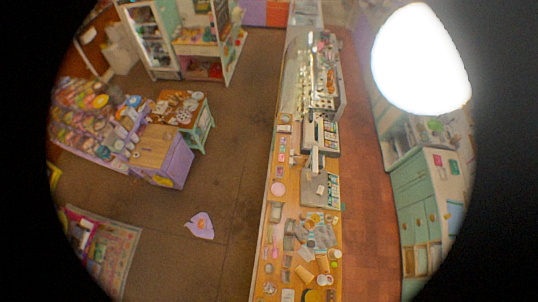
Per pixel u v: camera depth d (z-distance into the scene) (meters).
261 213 2.546
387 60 0.381
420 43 0.308
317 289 1.353
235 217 2.516
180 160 2.516
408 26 0.325
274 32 5.015
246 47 4.609
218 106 3.564
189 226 2.416
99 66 3.684
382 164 2.933
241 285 2.094
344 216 2.519
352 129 3.295
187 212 2.542
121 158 1.997
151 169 2.116
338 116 2.064
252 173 2.851
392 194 2.669
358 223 2.465
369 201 2.623
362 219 2.492
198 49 3.242
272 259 1.475
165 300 1.969
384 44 0.386
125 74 4.104
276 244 1.535
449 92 0.316
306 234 1.513
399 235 2.351
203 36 3.140
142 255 2.228
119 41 3.680
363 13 4.063
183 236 2.376
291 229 1.596
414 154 2.272
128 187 2.709
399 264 2.163
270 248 1.519
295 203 1.716
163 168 2.125
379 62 0.415
